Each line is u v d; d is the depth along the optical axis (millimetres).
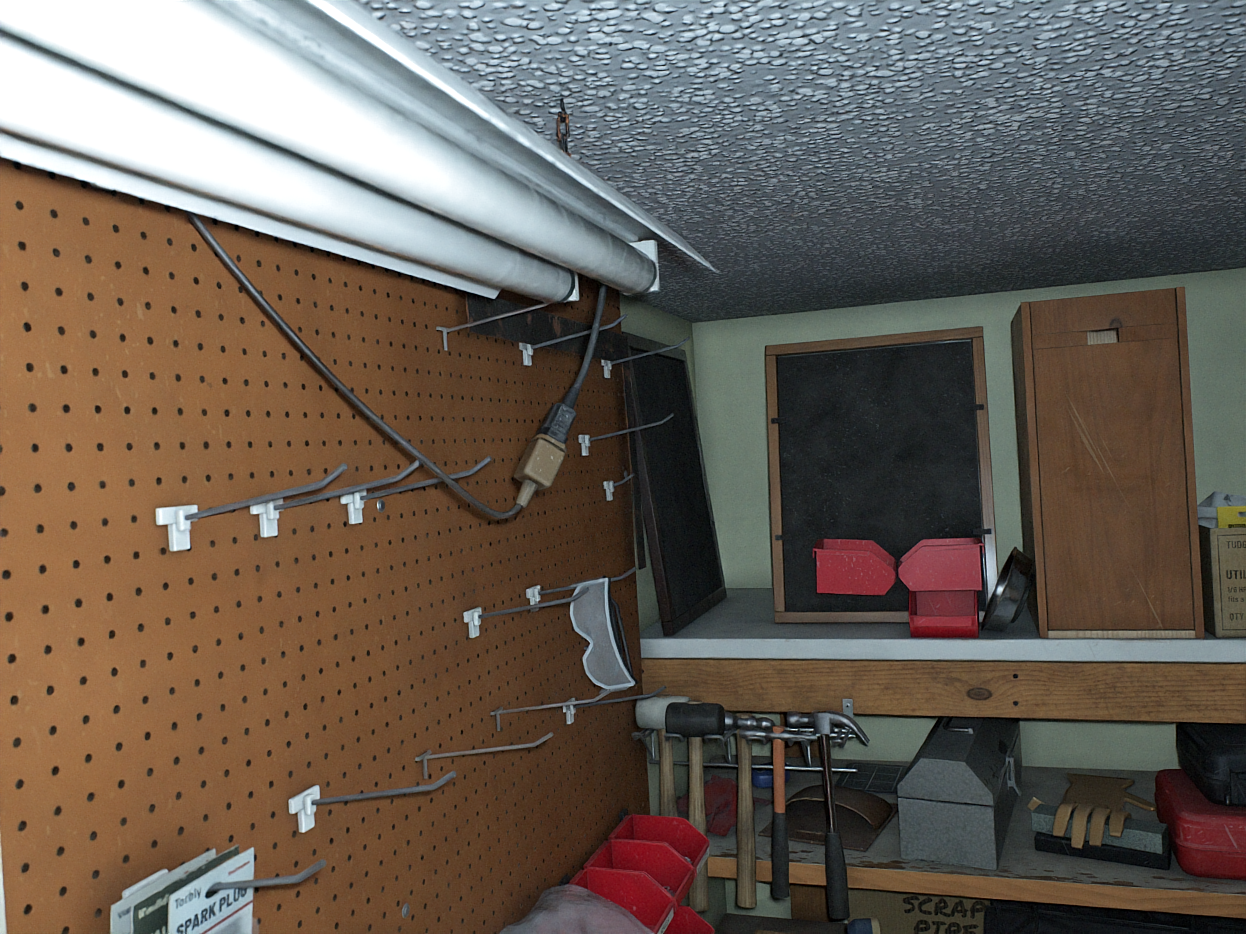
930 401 1802
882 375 1835
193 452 763
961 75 832
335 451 937
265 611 831
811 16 698
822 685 1680
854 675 1663
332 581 925
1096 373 1553
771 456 1880
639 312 1971
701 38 725
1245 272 2012
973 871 1628
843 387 1855
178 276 758
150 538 717
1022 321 1581
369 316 1005
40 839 620
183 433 754
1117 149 1085
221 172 469
